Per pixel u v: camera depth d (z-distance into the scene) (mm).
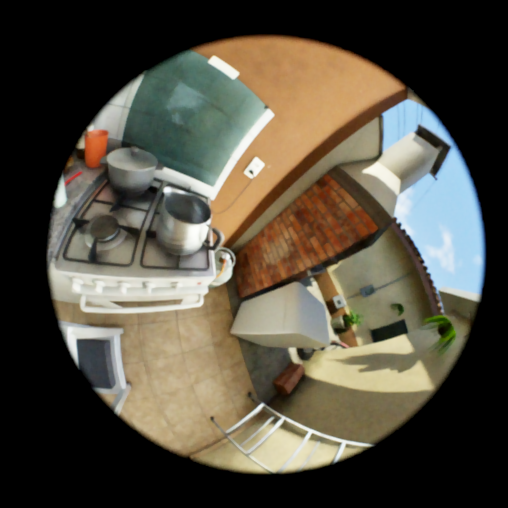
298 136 447
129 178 188
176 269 298
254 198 779
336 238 651
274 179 679
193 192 498
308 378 996
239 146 434
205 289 441
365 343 2232
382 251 2345
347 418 289
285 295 786
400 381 305
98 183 148
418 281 1565
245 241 1275
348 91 194
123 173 163
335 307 3039
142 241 248
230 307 1173
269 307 818
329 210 697
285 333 566
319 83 187
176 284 308
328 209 702
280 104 289
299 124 387
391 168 510
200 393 506
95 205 136
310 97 258
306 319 620
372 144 483
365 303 2502
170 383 426
